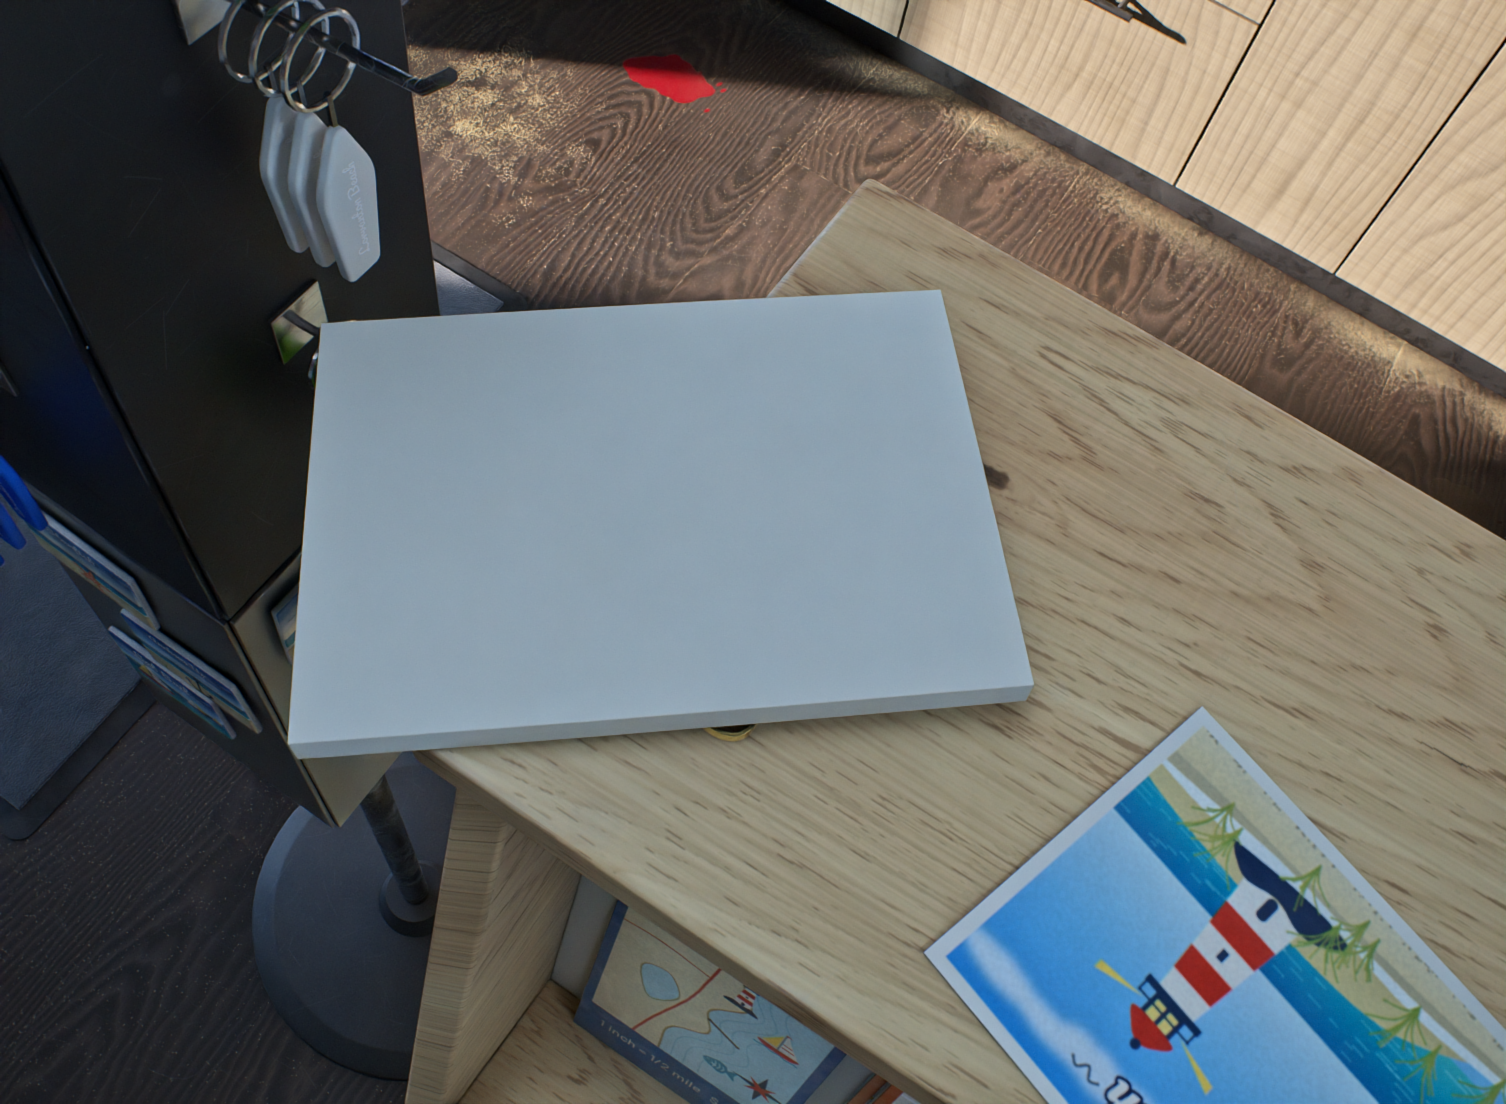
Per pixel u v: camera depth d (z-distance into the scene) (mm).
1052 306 409
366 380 362
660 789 320
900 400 366
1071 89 1891
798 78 2072
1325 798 341
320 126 368
